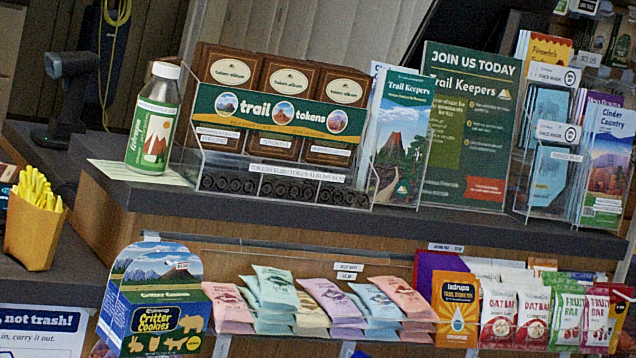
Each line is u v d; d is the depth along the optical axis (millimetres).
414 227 2041
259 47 3716
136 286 1785
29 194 1786
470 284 2057
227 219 1876
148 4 6401
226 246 1919
